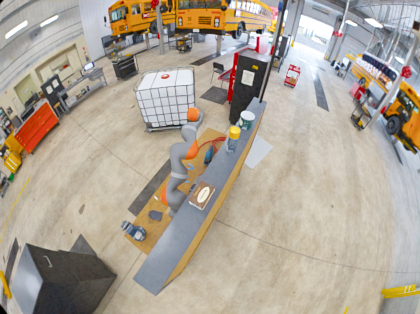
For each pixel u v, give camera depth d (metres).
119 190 2.406
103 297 1.146
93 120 3.572
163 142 3.170
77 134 3.199
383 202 2.346
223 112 3.917
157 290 0.491
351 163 3.151
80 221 1.884
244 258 1.893
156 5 4.774
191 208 0.786
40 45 2.930
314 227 2.169
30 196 1.768
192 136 1.200
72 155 2.751
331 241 1.963
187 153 1.132
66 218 1.828
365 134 4.164
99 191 2.328
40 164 2.409
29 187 1.895
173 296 1.444
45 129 2.866
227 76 3.839
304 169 2.952
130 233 1.149
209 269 1.772
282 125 3.786
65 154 2.742
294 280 1.608
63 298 0.408
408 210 1.979
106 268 1.384
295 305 1.305
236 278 1.693
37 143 2.860
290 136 3.548
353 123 4.484
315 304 1.235
